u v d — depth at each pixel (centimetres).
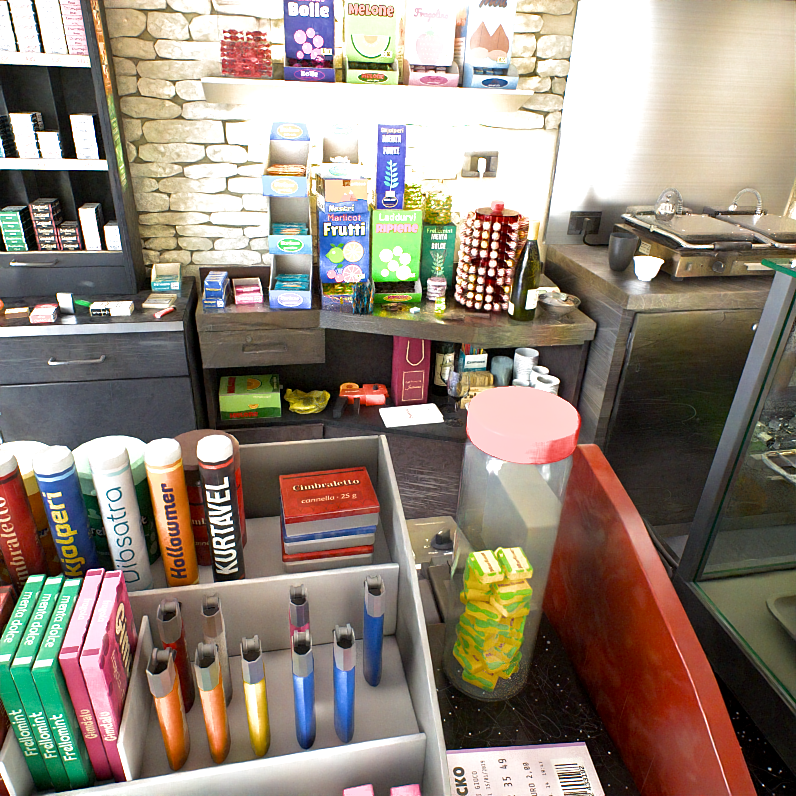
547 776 46.7
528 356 232.2
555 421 41.6
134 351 171.3
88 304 173.5
